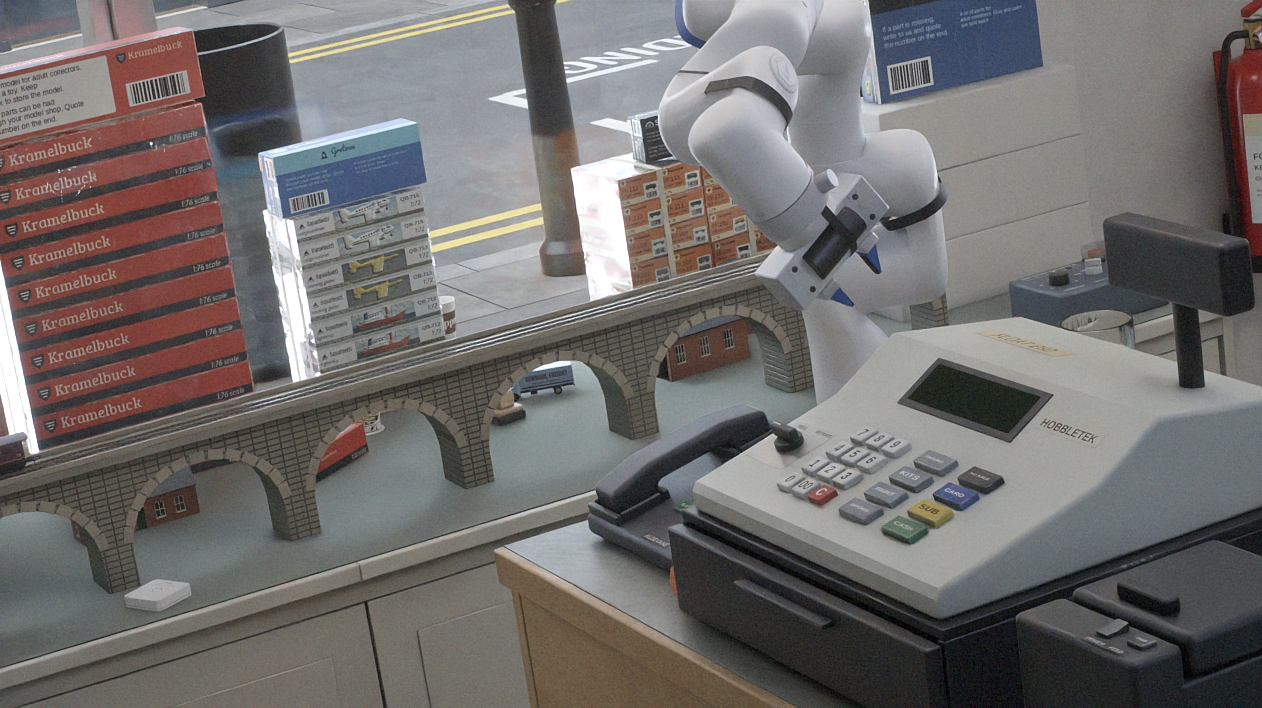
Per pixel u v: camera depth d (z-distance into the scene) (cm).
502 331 404.0
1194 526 227.9
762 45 288.4
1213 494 228.2
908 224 321.1
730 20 288.4
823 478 241.0
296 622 374.2
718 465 279.0
